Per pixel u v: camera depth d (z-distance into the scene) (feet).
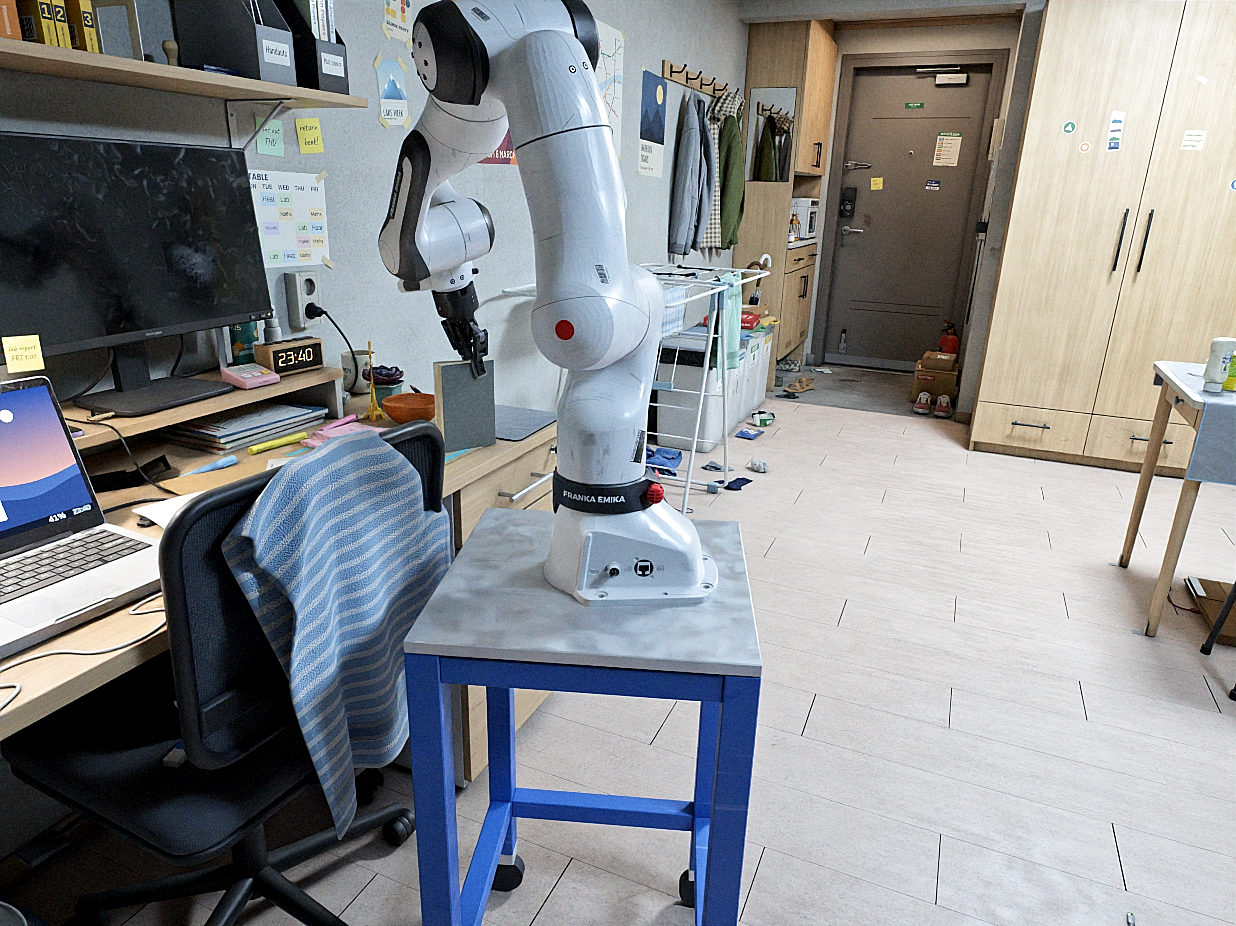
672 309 8.592
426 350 7.520
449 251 4.040
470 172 7.727
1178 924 4.625
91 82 4.389
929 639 7.544
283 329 5.897
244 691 3.050
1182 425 11.888
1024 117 13.129
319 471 2.992
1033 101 11.484
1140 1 10.691
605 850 5.023
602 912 4.592
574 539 3.134
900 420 14.970
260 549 2.816
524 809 4.477
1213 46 10.524
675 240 12.837
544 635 2.890
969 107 17.144
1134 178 11.267
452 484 4.450
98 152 4.068
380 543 3.447
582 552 3.102
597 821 4.464
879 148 18.065
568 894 4.702
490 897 4.667
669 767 5.765
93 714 3.798
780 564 8.986
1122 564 9.153
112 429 4.004
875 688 6.766
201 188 4.642
